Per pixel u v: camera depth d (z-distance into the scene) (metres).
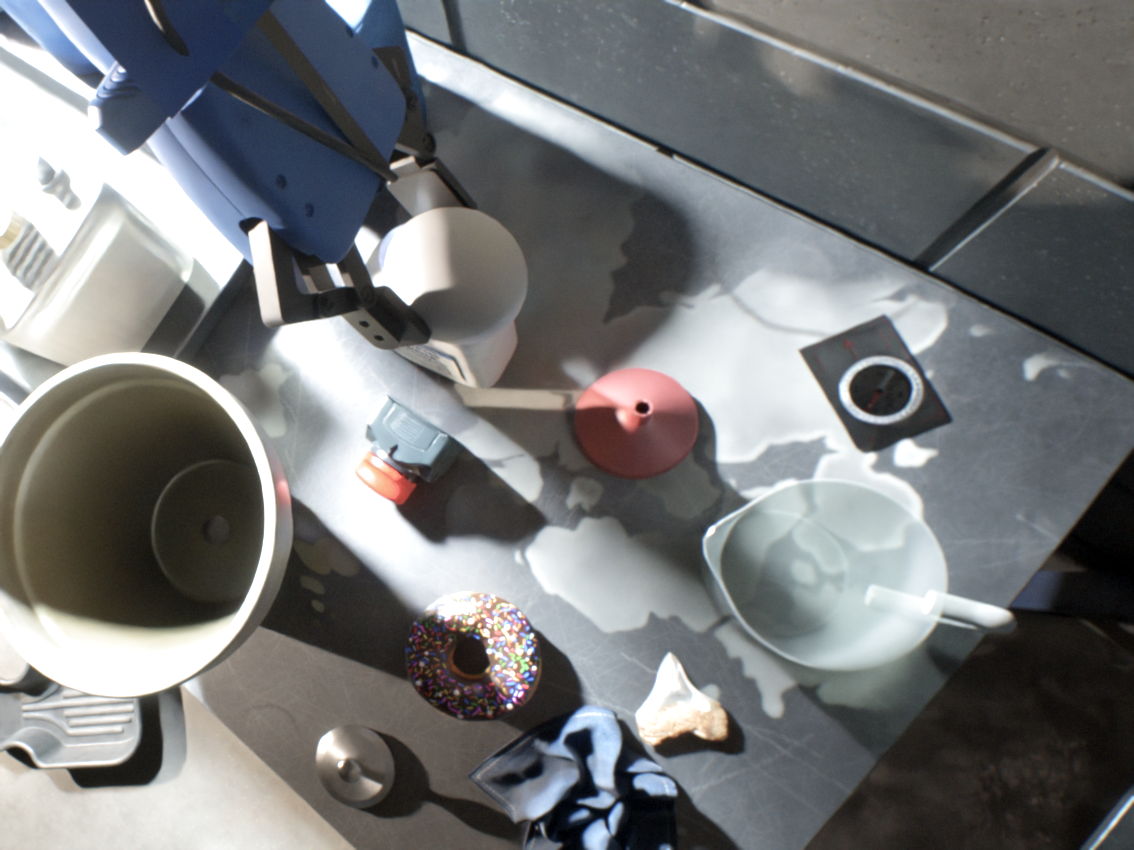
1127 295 0.509
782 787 0.626
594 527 0.697
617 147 0.730
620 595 0.683
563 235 0.737
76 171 0.696
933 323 0.628
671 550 0.674
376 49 0.407
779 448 0.655
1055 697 1.019
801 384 0.655
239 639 0.592
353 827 0.738
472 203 0.434
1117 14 0.357
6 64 0.987
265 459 0.588
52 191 0.697
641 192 0.717
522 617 0.677
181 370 0.620
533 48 0.702
